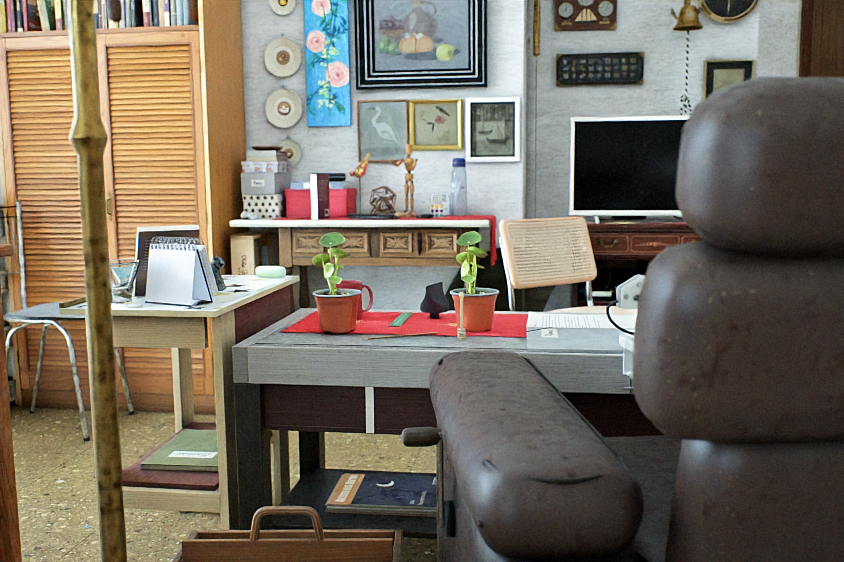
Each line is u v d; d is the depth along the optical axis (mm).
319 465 2385
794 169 748
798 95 754
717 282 792
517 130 3511
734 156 759
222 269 3453
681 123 3559
